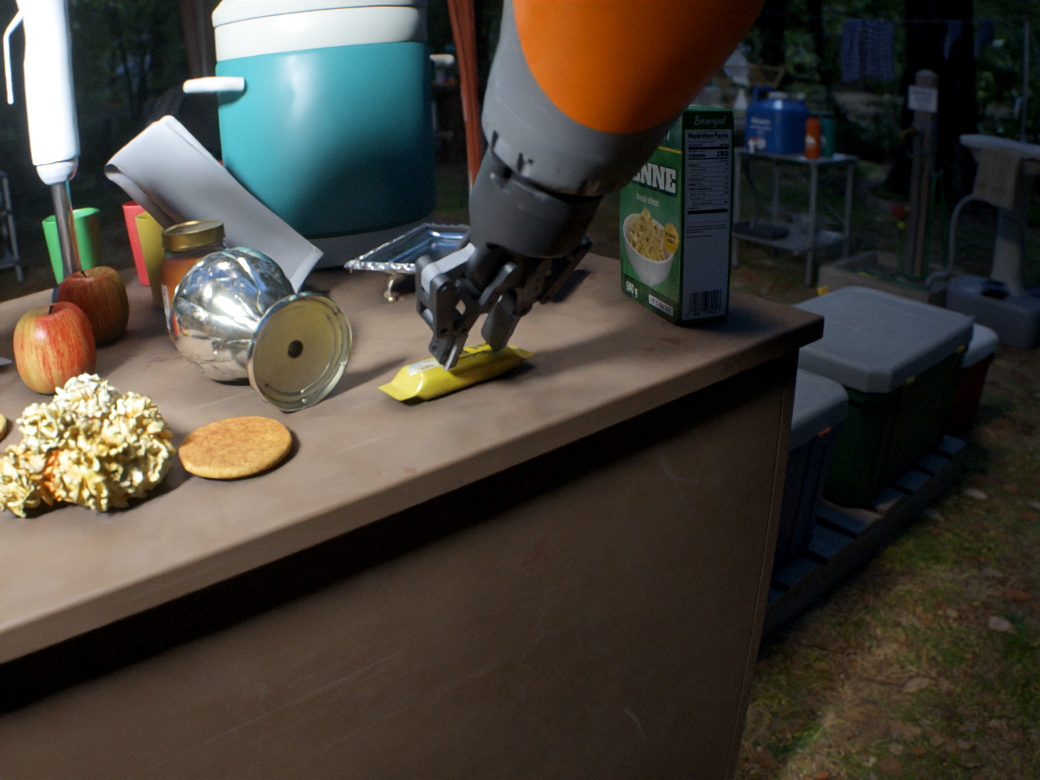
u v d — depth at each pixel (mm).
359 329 760
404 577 548
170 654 451
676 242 712
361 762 575
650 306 781
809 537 1687
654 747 842
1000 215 3152
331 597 515
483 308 545
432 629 579
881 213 5709
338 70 868
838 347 1805
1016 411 2547
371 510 494
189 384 654
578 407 588
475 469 537
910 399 1814
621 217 806
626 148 428
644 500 688
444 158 8189
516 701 665
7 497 443
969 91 5783
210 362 614
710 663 857
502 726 664
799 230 4101
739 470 770
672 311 742
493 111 442
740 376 725
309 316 585
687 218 699
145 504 478
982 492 2079
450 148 8094
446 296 516
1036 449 2287
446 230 941
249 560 450
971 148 3035
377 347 714
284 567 486
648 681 786
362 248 961
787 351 734
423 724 603
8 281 4856
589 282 875
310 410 598
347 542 510
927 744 1297
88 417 493
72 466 447
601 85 388
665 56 369
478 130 3150
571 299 821
